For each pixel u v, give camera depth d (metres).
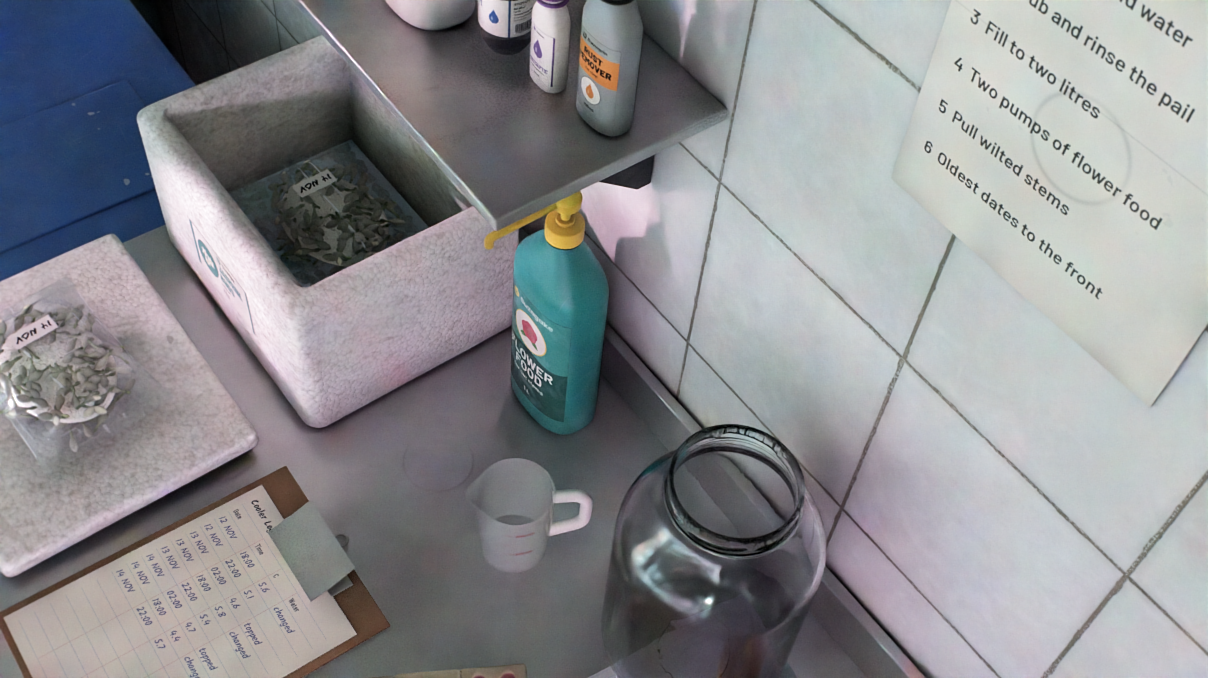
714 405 1.186
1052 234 0.753
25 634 1.112
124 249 1.335
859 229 0.901
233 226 1.166
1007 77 0.728
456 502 1.222
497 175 0.906
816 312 0.988
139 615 1.129
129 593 1.140
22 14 1.654
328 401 1.230
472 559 1.188
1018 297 0.803
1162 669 0.846
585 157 0.922
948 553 0.986
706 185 1.034
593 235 1.233
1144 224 0.696
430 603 1.160
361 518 1.205
